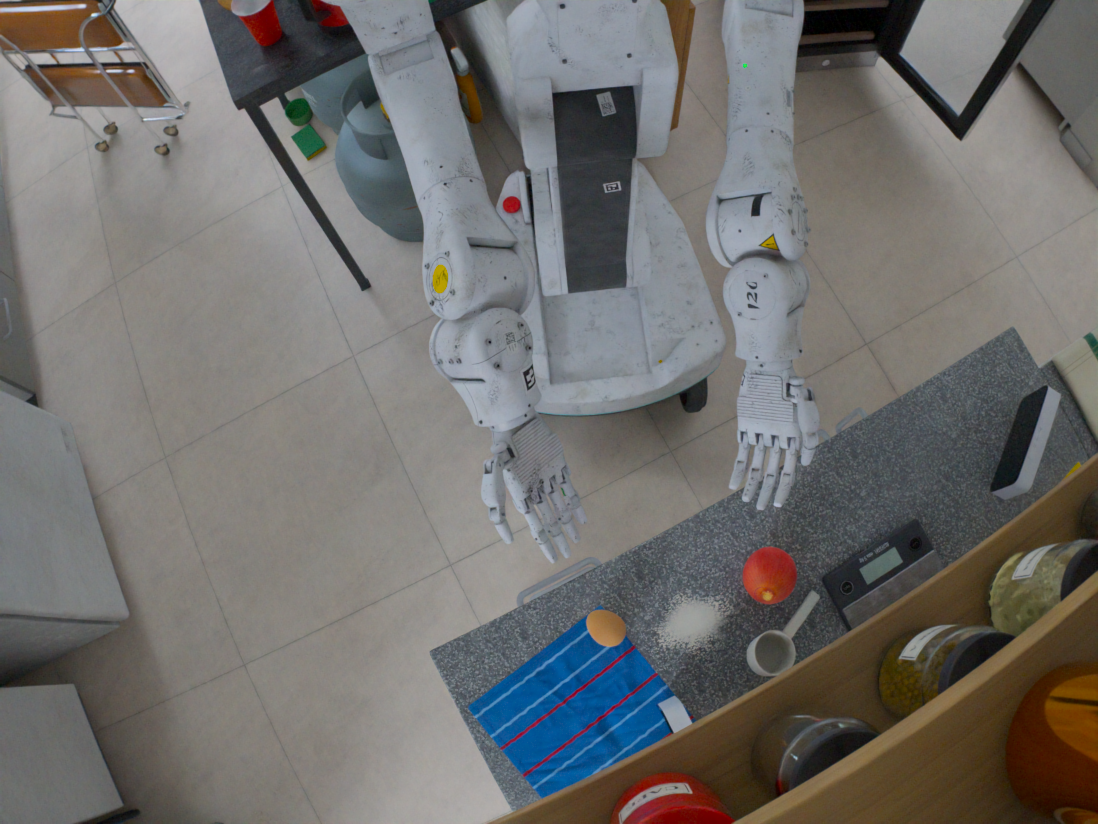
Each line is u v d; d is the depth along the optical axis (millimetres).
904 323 2045
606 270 1407
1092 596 327
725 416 1997
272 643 1884
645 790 544
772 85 861
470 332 795
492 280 810
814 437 856
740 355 886
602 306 1769
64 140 2366
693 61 2304
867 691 599
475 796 1765
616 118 1001
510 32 893
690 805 469
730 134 879
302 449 2019
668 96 927
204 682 1858
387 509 1968
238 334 2117
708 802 491
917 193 2154
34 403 2071
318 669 1863
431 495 1974
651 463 1973
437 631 1881
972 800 305
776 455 915
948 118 2080
